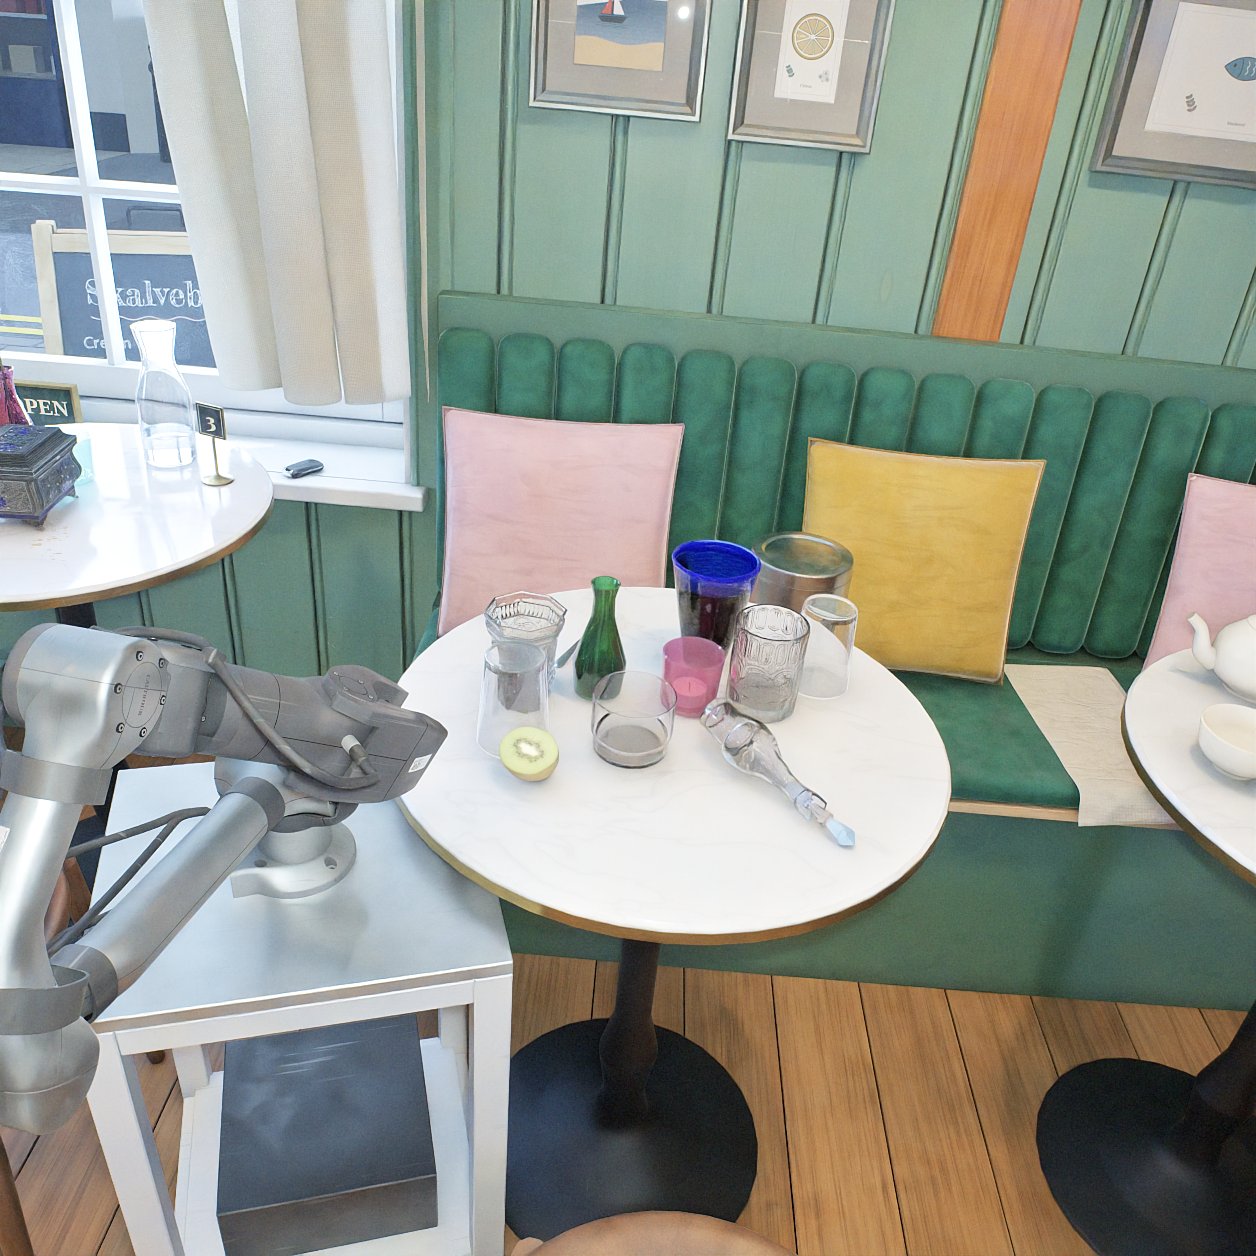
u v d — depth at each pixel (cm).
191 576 201.8
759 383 169.1
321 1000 85.6
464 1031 135.0
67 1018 59.2
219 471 159.6
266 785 86.1
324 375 166.7
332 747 78.0
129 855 95.9
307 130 148.5
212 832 79.4
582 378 169.6
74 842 188.4
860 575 167.1
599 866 92.8
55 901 120.6
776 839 97.8
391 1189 109.6
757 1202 143.8
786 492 178.2
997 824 160.7
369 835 101.0
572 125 159.7
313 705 76.5
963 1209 145.1
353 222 155.7
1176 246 165.0
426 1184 110.8
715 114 158.2
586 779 103.2
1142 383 169.8
